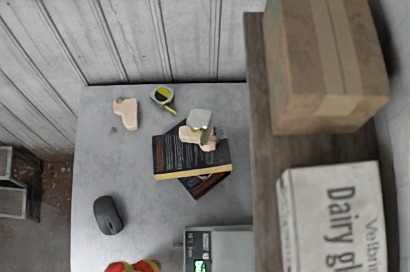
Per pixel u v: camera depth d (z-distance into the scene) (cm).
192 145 90.6
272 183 53.1
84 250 88.0
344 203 44.5
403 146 46.5
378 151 54.9
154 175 87.3
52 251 172.8
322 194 45.0
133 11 75.1
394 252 46.6
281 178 49.2
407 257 42.5
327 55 43.7
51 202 181.0
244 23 61.6
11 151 150.6
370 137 55.2
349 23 45.4
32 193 173.6
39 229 176.3
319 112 46.8
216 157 88.1
